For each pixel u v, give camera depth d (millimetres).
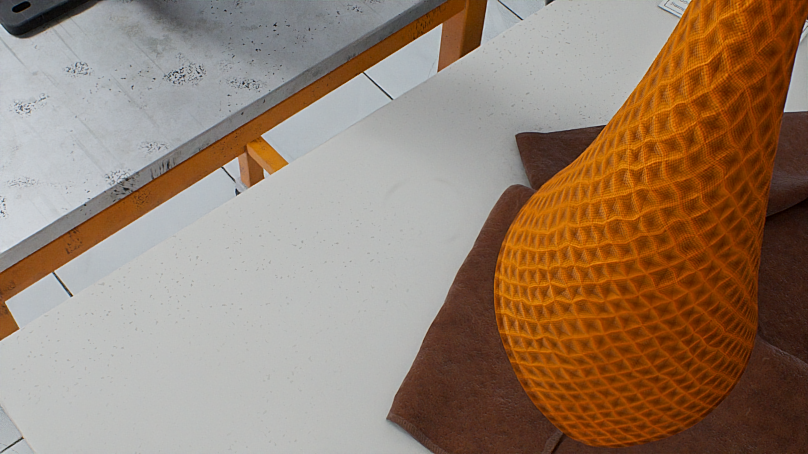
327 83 745
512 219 637
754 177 347
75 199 647
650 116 345
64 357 590
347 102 1688
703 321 397
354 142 687
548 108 710
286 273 628
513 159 684
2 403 573
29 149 667
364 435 571
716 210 352
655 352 411
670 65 336
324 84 743
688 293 383
